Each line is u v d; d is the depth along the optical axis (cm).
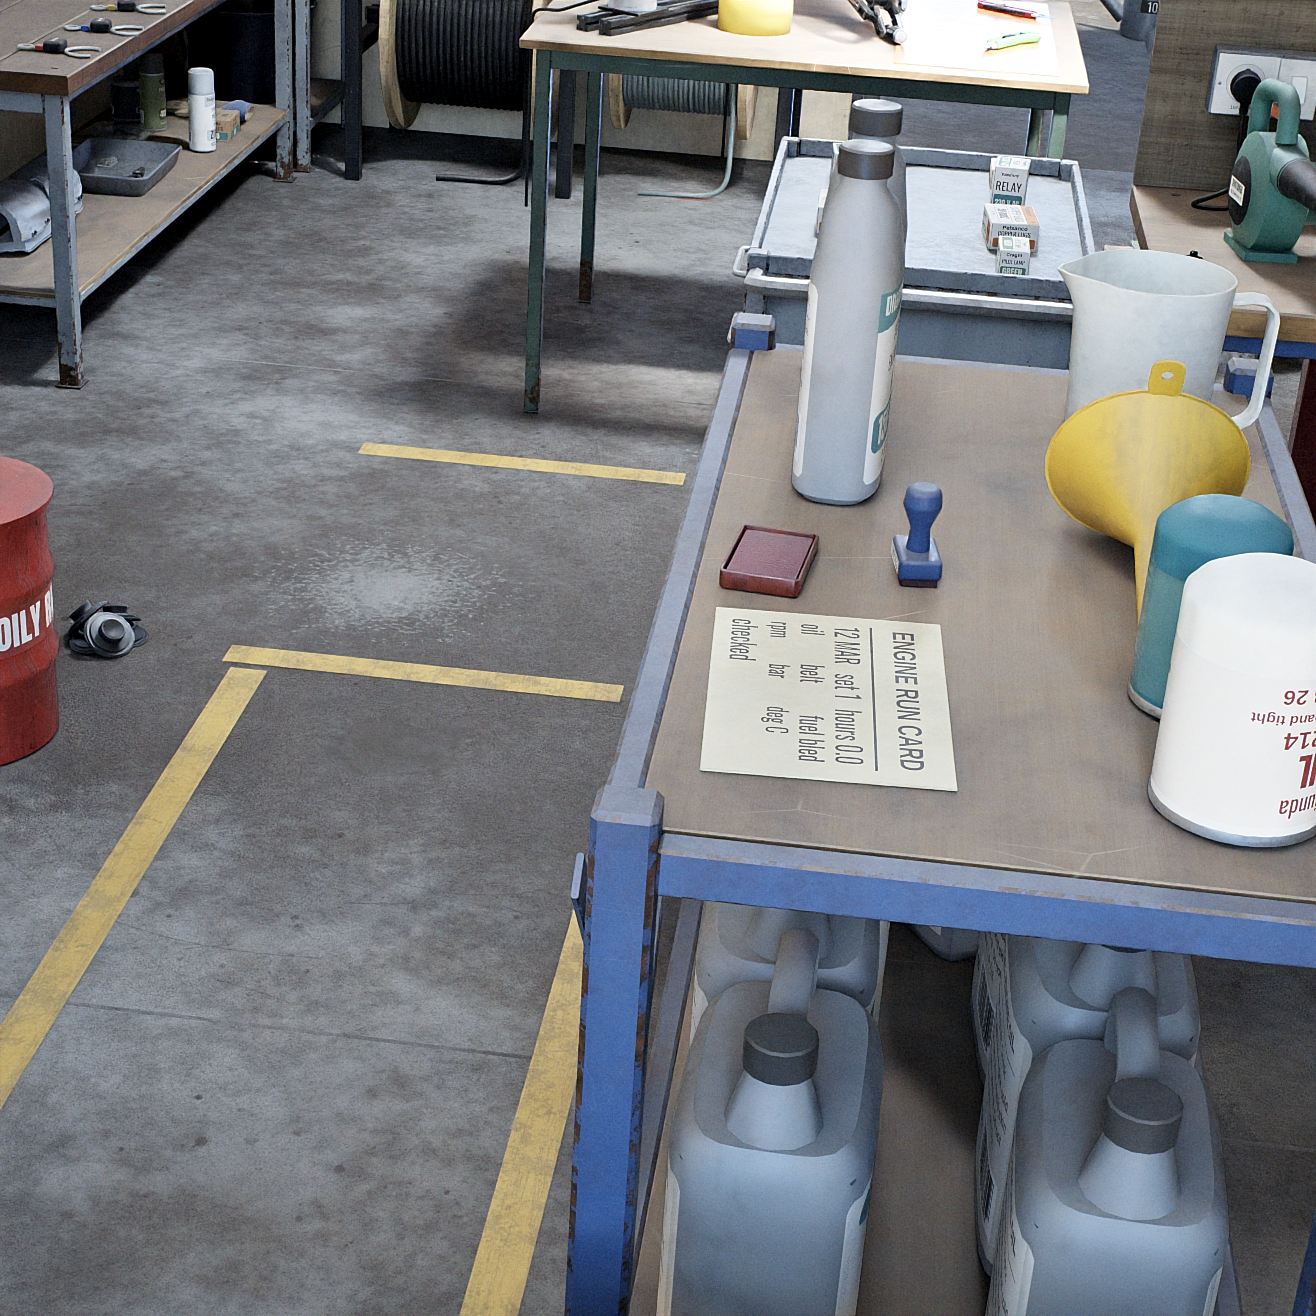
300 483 448.0
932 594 149.8
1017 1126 143.8
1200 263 168.0
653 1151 173.4
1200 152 340.8
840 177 166.0
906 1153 175.0
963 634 144.7
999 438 176.3
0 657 336.3
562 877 324.8
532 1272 252.0
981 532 159.6
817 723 132.3
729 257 600.7
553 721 366.3
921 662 140.2
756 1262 138.6
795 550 152.0
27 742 345.5
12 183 504.9
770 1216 137.0
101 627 375.9
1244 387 188.3
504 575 415.0
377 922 312.0
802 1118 136.6
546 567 419.2
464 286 565.9
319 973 300.5
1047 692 138.1
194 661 377.9
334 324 534.5
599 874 119.7
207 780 343.5
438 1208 260.5
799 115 680.5
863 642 142.3
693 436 482.8
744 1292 139.7
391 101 641.3
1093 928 118.5
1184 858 121.5
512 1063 285.5
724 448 171.0
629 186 658.1
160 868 321.0
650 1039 291.6
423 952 306.2
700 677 137.3
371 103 700.6
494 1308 246.5
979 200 345.3
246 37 650.8
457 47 635.2
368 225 608.3
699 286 576.7
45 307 533.7
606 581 415.2
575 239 607.5
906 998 193.4
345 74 634.4
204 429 470.7
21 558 333.6
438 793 343.9
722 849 120.0
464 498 445.9
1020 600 149.8
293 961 302.6
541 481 455.9
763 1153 136.2
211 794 339.9
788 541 153.3
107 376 495.2
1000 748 131.4
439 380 504.7
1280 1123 283.4
